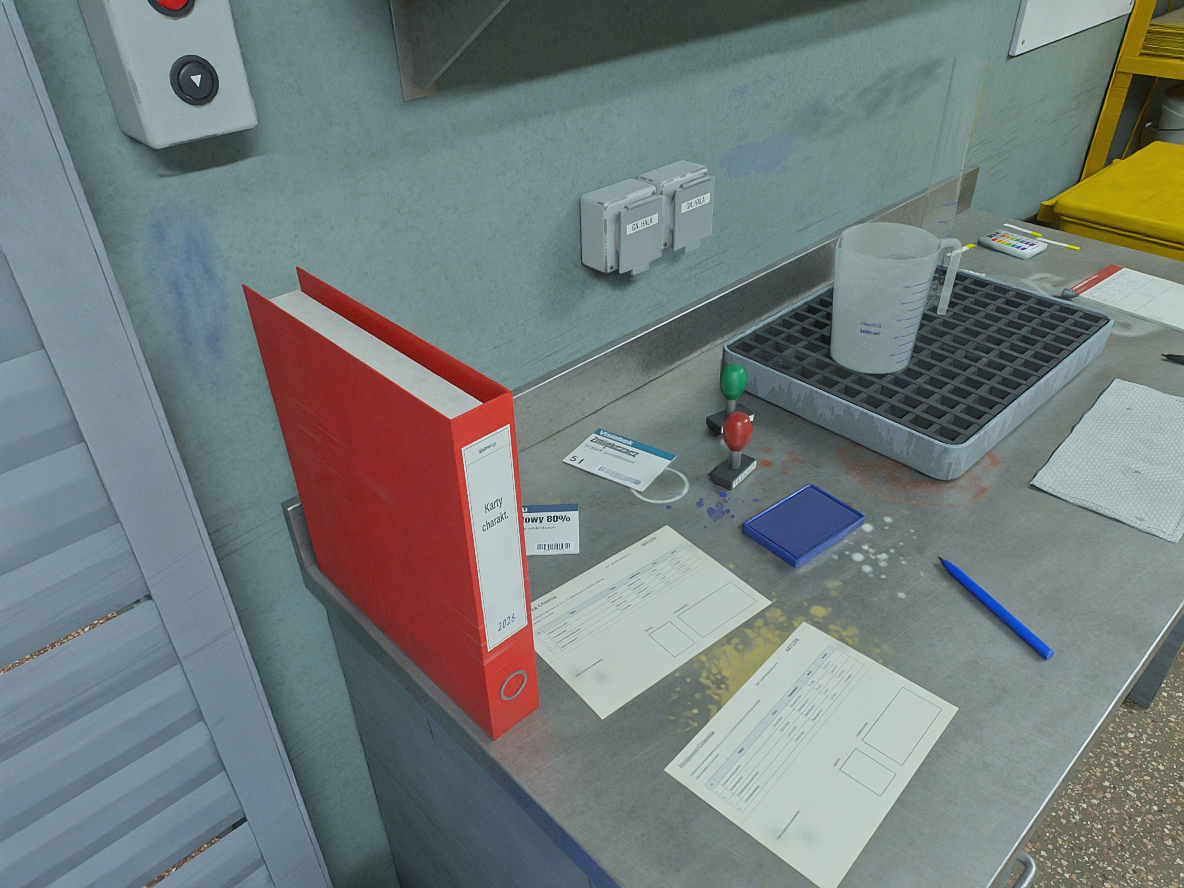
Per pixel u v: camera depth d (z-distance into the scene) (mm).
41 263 561
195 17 588
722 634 815
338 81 735
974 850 643
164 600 722
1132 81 2060
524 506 972
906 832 655
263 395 805
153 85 587
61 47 594
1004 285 1295
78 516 683
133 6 561
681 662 789
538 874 789
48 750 742
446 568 647
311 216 767
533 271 977
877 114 1345
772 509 949
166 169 670
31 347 616
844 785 687
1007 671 775
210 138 683
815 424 1095
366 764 1123
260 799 893
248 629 903
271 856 940
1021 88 1661
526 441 1059
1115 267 1437
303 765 1042
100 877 830
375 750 1047
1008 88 1623
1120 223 1563
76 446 667
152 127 597
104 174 642
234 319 756
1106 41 1854
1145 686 1772
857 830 656
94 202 645
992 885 625
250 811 890
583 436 1085
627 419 1113
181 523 704
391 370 621
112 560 717
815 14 1141
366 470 684
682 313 1176
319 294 730
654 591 863
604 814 672
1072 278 1418
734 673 779
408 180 819
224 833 1118
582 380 1086
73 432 657
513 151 891
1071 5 1636
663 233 1038
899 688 761
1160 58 1893
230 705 816
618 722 739
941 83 1443
